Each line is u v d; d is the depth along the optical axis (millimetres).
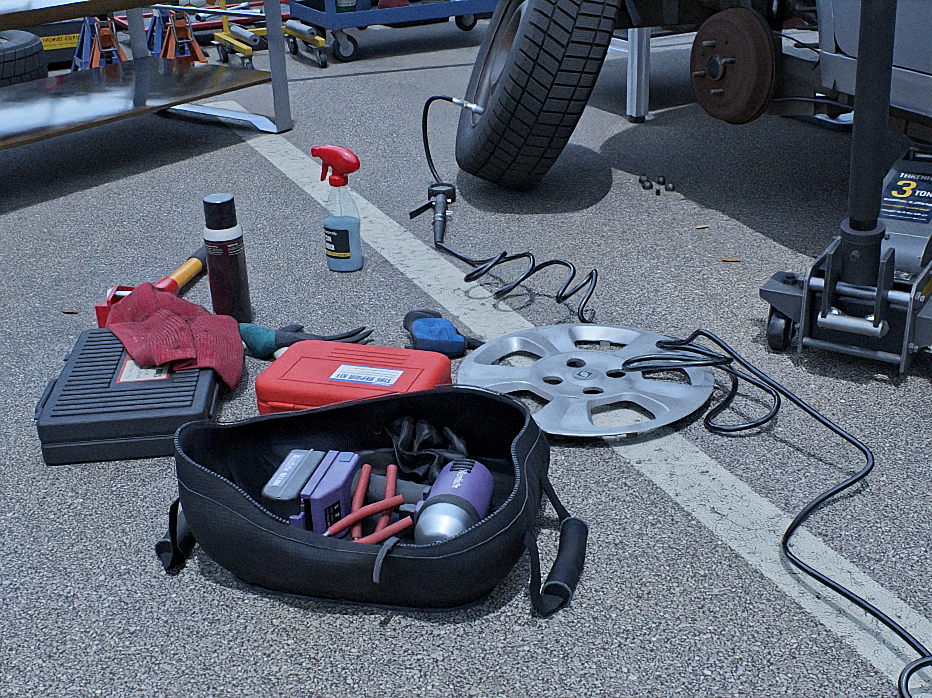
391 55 4397
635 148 3074
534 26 2387
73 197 2840
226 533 1303
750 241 2389
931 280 1796
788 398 1582
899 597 1307
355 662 1238
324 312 2121
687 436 1658
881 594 1313
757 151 3007
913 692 1167
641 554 1399
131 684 1218
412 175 2914
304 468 1442
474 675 1212
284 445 1583
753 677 1195
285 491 1394
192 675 1228
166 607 1336
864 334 1736
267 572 1310
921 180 1989
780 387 1594
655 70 3980
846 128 3141
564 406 1702
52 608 1342
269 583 1336
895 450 1602
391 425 1590
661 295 2140
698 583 1343
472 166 2616
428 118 3458
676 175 2835
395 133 3308
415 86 3876
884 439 1631
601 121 3353
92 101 3062
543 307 2108
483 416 1521
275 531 1278
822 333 1833
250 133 3366
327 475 1427
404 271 2299
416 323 1933
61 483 1598
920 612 1281
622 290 2169
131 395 1681
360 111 3572
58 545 1459
